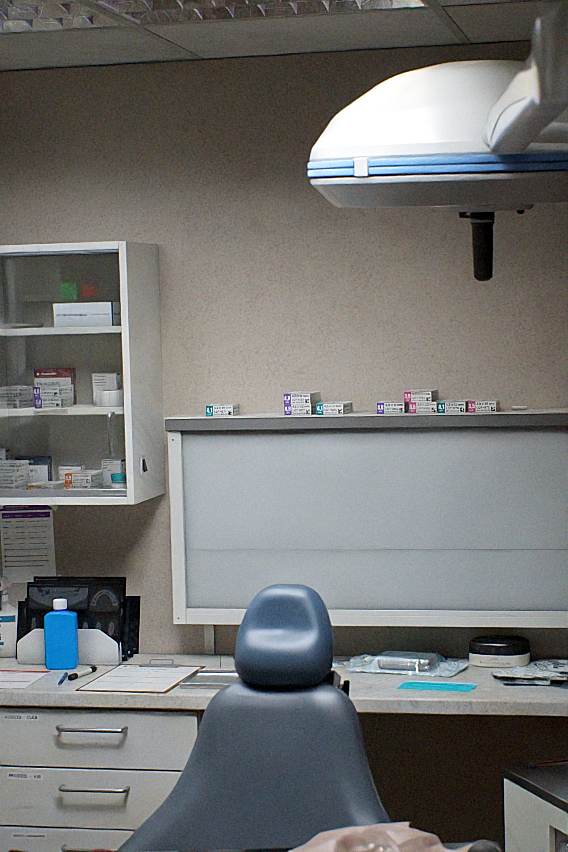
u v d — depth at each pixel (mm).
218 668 4558
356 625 4534
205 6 3862
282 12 3987
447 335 4565
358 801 3173
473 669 4457
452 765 4636
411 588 4512
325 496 4543
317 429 4535
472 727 4619
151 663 4648
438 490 4481
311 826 3176
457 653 4614
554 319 4506
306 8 3972
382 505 4513
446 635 4617
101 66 4706
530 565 4445
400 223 4571
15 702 4353
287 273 4641
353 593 4544
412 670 4437
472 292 4544
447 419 4438
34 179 4768
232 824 3214
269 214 4641
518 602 4458
